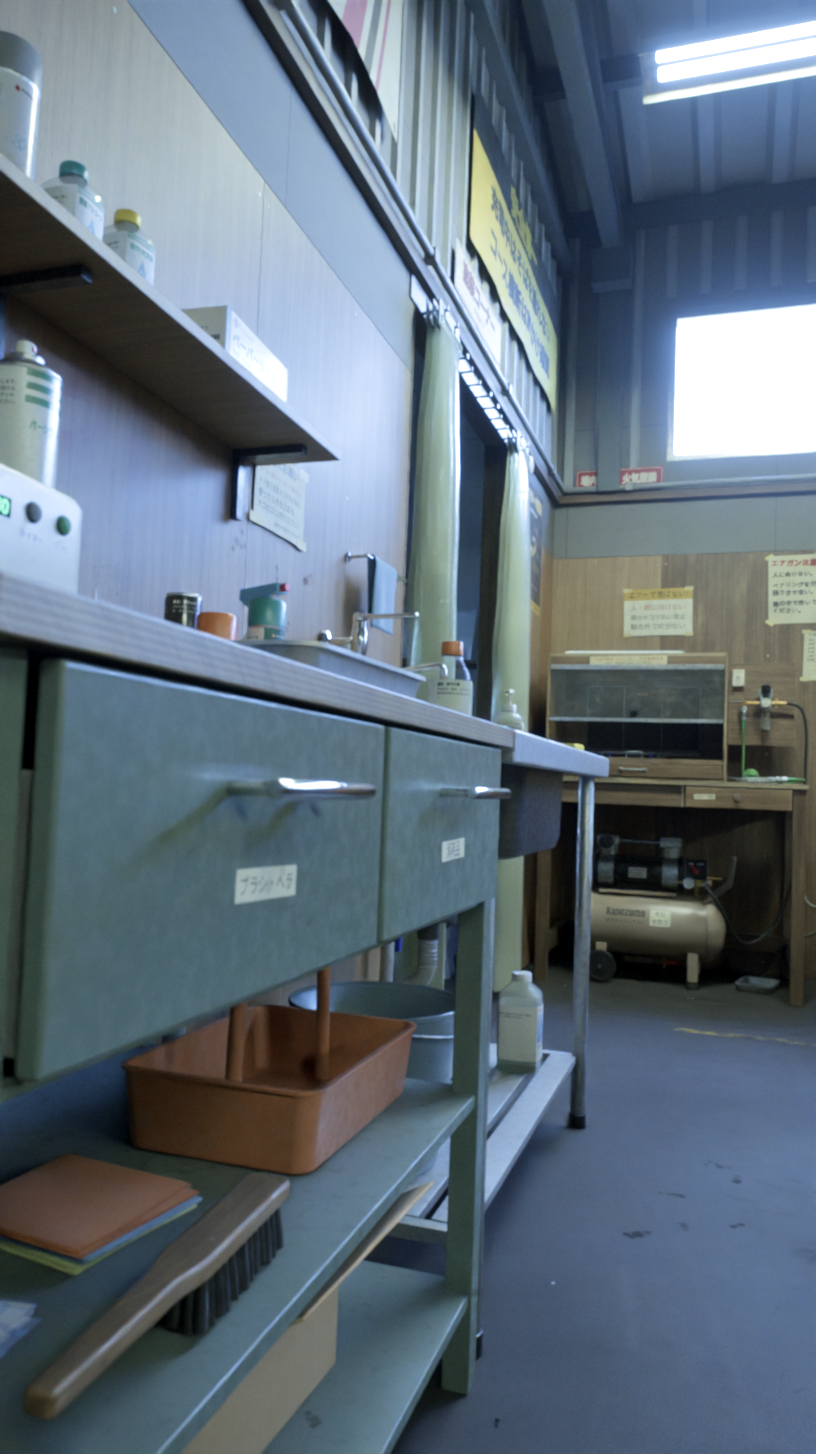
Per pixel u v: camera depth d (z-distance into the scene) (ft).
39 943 1.416
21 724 1.431
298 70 6.136
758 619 14.229
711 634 14.416
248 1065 4.176
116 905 1.570
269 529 6.015
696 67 9.495
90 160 4.337
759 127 13.649
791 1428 3.866
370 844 2.658
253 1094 3.175
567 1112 7.573
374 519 7.774
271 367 5.009
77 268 3.608
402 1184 3.182
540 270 13.403
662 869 12.960
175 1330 2.251
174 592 4.600
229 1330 2.259
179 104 5.007
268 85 5.930
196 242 5.185
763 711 13.249
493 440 12.215
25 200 3.221
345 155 6.949
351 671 3.108
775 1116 7.671
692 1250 5.350
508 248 11.528
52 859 1.424
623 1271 5.085
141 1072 3.289
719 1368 4.254
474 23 10.207
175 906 1.736
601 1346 4.388
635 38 12.466
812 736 13.896
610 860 13.210
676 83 9.720
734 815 14.143
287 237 6.212
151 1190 2.839
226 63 5.449
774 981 12.968
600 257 14.785
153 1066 3.519
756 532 14.321
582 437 15.213
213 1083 3.205
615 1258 5.224
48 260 3.593
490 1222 5.599
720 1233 5.573
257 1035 4.262
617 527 14.949
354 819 2.544
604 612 14.921
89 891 1.504
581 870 7.332
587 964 7.294
